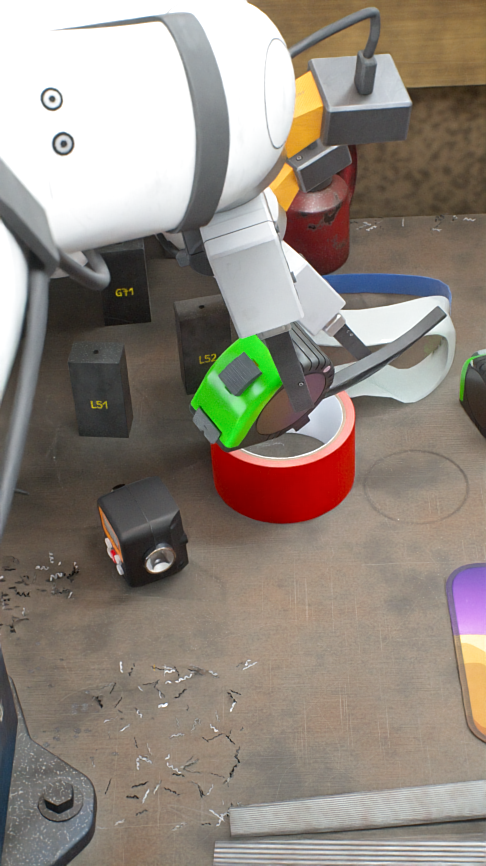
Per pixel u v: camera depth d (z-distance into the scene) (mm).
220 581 1170
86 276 489
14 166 536
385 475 1240
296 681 1101
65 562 1190
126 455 1269
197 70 571
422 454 1255
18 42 542
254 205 773
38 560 1193
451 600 1143
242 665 1113
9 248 424
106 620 1148
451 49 1350
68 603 1161
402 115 772
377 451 1260
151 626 1142
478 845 989
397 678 1099
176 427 1290
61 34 551
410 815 1009
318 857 992
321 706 1085
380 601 1149
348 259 1438
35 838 1002
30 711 1093
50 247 435
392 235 1461
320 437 1267
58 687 1107
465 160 1466
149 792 1042
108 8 643
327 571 1172
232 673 1108
